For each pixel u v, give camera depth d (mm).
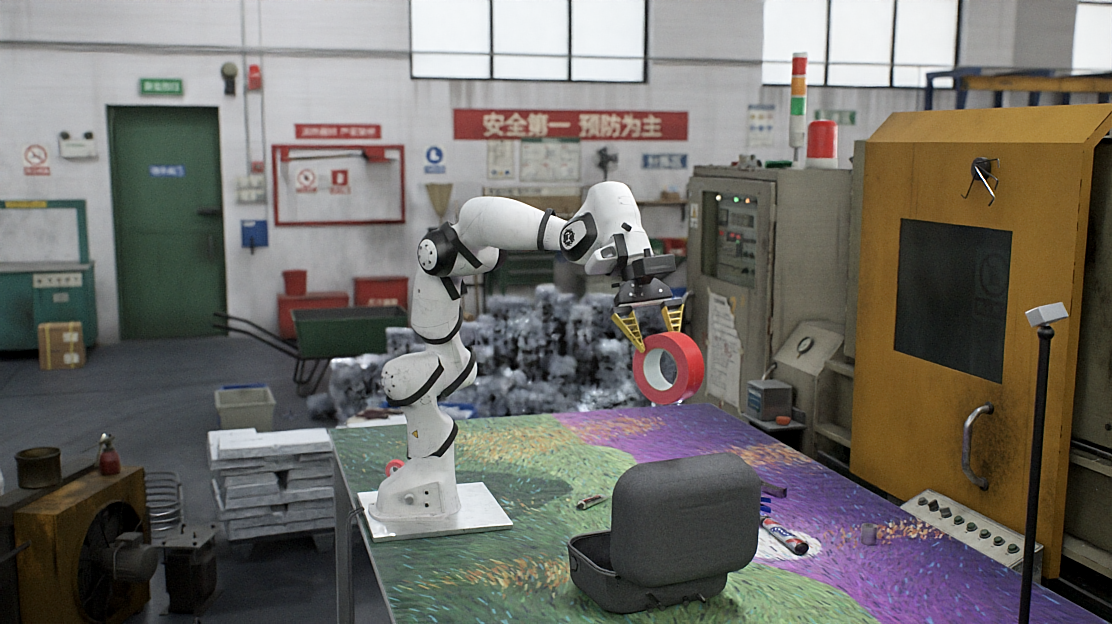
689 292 4722
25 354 9213
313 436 4686
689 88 10889
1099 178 2573
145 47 9433
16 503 3703
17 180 9310
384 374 2518
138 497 4158
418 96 10151
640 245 2065
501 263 2497
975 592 2202
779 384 3966
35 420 7059
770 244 4046
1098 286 2590
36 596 3710
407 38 10043
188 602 4177
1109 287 2557
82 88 9343
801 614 2096
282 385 8090
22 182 9323
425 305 2507
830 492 2826
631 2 10739
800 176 4032
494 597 2169
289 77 9804
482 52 10197
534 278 10089
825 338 3912
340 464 3064
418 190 10284
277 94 9797
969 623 2060
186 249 9914
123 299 9829
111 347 9536
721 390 4492
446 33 10281
